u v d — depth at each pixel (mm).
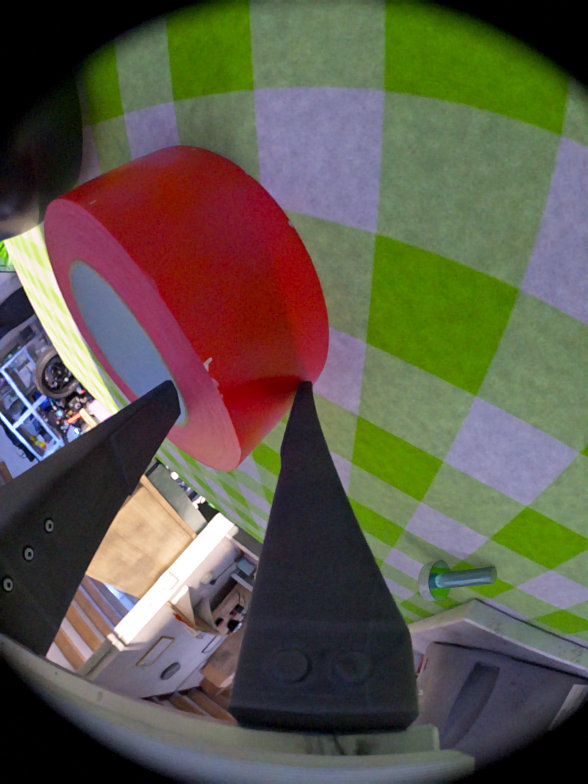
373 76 57
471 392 105
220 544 2030
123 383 166
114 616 3617
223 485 404
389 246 90
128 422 95
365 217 88
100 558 1333
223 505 504
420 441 137
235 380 96
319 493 65
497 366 93
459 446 125
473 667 227
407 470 155
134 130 108
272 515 60
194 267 83
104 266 88
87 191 78
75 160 121
